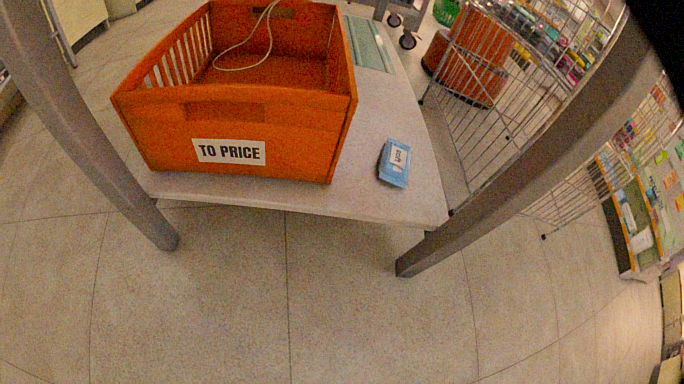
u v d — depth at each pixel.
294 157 0.330
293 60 0.508
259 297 0.488
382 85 0.520
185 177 0.379
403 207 0.389
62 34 0.596
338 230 0.553
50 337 0.397
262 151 0.322
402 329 0.483
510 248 0.581
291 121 0.270
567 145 0.123
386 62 0.574
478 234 0.298
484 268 0.549
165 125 0.276
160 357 0.426
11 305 0.399
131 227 0.519
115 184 0.275
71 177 0.560
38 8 0.058
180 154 0.331
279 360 0.447
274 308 0.483
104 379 0.390
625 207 0.572
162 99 0.236
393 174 0.390
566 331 0.491
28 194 0.529
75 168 0.572
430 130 0.719
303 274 0.512
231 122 0.276
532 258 0.578
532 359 0.459
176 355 0.432
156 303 0.464
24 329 0.386
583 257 0.616
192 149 0.321
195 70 0.434
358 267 0.526
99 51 0.887
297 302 0.490
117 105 0.235
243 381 0.427
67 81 0.142
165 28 0.950
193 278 0.491
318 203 0.378
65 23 0.646
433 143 0.696
